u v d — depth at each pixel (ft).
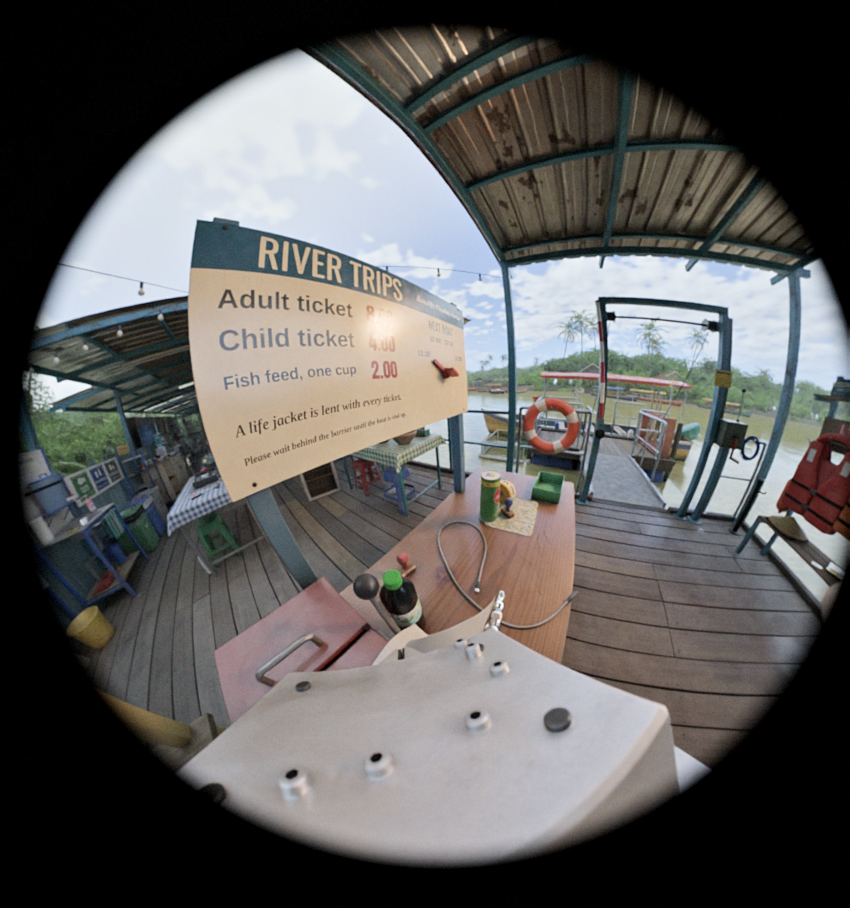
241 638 0.440
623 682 1.149
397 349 1.337
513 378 6.187
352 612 0.730
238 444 0.601
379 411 1.289
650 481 5.954
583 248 3.424
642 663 1.244
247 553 4.146
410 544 1.847
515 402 6.442
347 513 6.609
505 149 1.354
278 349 0.686
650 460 8.052
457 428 2.428
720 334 1.984
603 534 4.403
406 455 5.785
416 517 6.338
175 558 2.920
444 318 1.779
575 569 3.617
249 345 0.570
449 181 2.321
